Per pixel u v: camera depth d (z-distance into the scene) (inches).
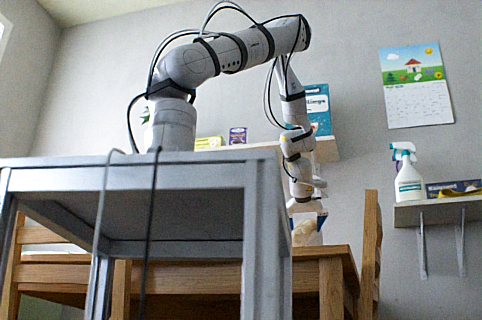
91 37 110.27
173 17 105.09
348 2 93.47
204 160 25.20
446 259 68.64
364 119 81.95
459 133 76.07
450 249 69.06
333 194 77.96
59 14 110.25
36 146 100.82
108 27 109.99
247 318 21.49
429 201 62.93
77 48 110.10
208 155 25.28
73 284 51.40
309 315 68.16
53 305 73.20
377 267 56.03
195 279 47.84
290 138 53.95
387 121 80.59
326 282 43.55
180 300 74.48
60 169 26.29
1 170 27.10
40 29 106.54
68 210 33.80
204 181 24.77
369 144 79.80
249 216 23.56
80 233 35.35
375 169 77.70
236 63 40.76
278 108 87.61
